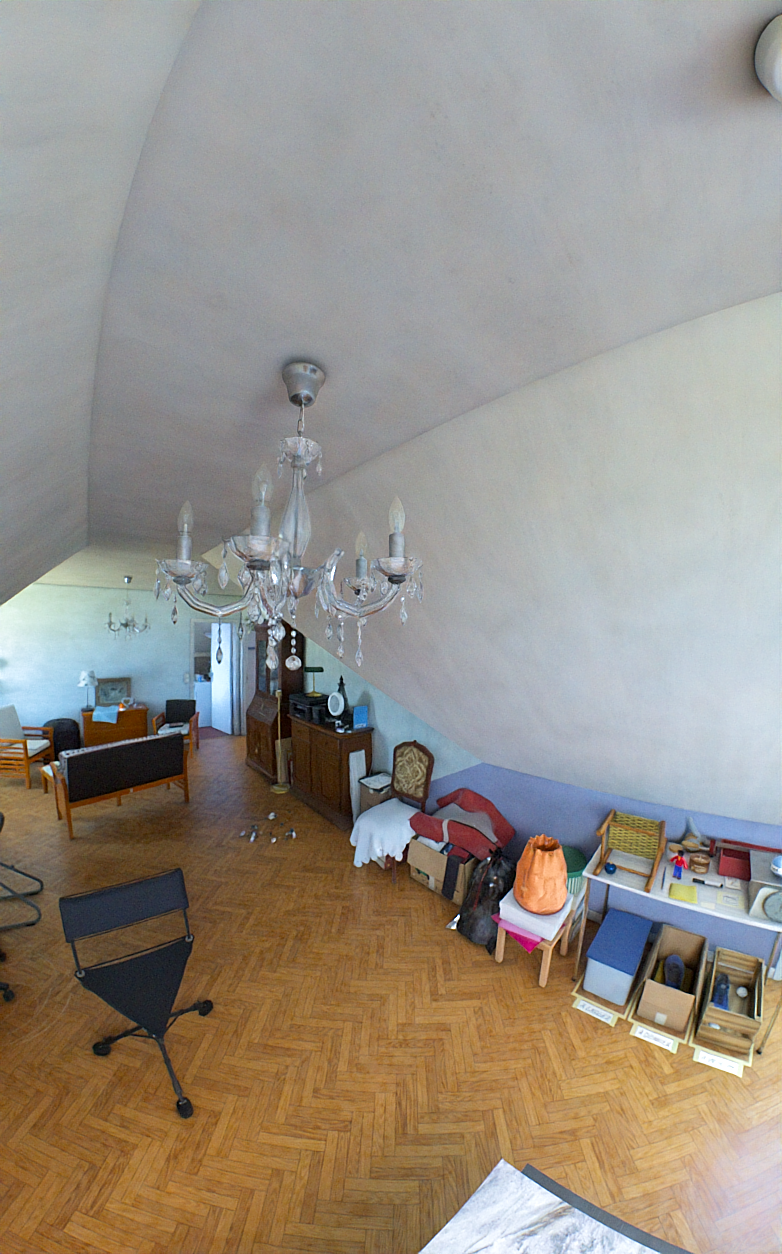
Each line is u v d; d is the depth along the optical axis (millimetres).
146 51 164
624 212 366
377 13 170
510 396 846
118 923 1143
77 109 182
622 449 783
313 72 227
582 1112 801
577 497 933
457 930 1959
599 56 185
